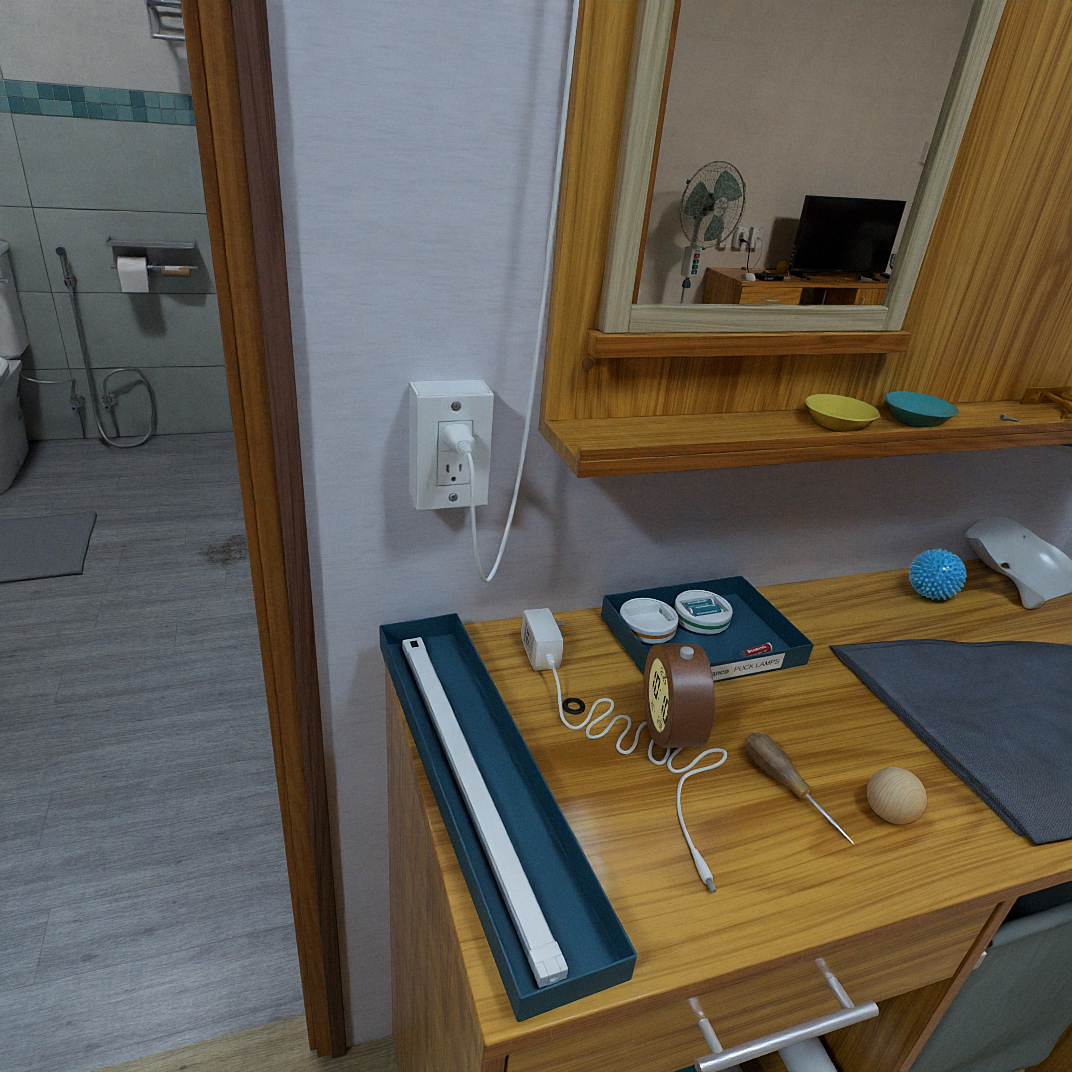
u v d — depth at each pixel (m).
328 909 1.078
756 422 0.838
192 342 3.196
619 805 0.694
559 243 0.707
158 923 1.451
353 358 0.714
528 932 0.564
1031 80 0.767
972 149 0.785
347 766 0.970
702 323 0.769
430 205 0.668
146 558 2.509
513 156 0.669
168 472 3.046
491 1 0.606
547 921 0.589
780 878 0.641
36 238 2.849
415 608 0.880
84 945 1.404
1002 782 0.740
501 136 0.658
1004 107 0.773
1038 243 0.872
